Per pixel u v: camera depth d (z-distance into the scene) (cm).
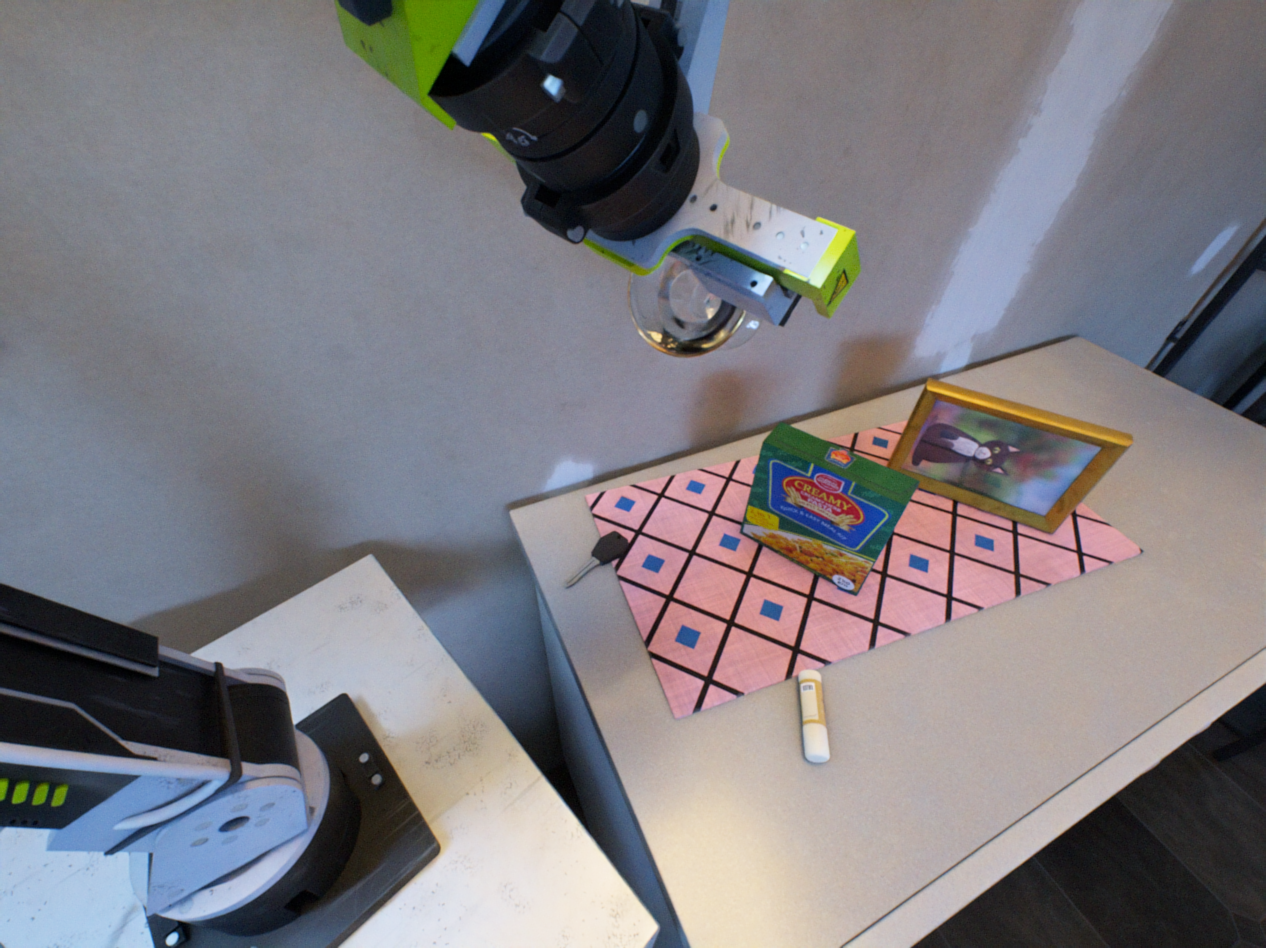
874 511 46.1
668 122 17.7
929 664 48.6
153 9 28.0
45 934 33.4
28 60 27.4
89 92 28.9
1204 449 71.5
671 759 42.2
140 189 32.0
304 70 31.8
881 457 67.9
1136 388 81.3
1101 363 86.0
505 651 81.2
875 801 40.6
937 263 66.8
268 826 27.7
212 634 55.4
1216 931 104.2
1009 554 57.4
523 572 70.8
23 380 35.5
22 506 40.3
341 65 32.3
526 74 13.7
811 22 42.2
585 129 16.4
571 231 19.7
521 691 91.3
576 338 51.3
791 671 47.3
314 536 53.0
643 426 62.9
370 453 49.8
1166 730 45.2
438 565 63.1
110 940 33.2
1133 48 58.1
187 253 34.8
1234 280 101.7
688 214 21.3
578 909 34.8
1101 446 52.2
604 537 56.4
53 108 28.7
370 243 38.9
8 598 20.3
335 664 45.9
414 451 51.6
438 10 12.5
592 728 59.2
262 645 46.9
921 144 54.2
